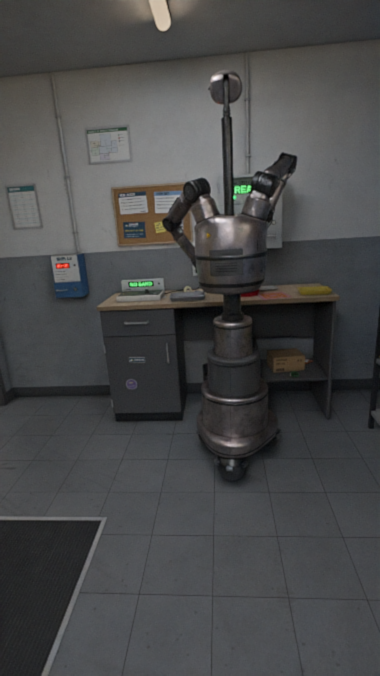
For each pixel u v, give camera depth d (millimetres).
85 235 2910
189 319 3011
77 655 1316
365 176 2641
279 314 2945
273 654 1281
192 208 1933
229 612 1427
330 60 2444
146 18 1980
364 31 2277
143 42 2239
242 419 2062
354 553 1640
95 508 1998
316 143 2599
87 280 3011
